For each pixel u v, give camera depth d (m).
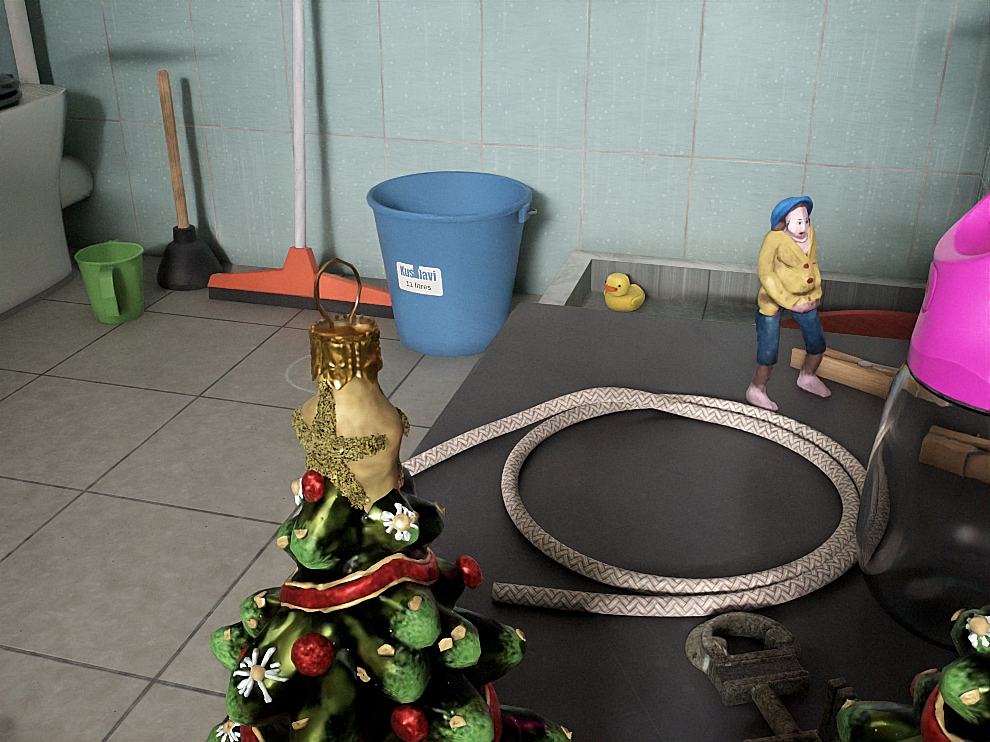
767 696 0.290
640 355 0.515
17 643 1.128
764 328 0.448
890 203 1.812
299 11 1.848
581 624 0.329
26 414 1.616
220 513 1.359
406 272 1.736
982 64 1.681
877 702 0.167
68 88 2.181
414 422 1.586
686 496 0.397
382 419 0.155
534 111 1.922
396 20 1.923
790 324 1.077
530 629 0.327
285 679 0.163
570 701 0.298
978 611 0.147
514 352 0.519
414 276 1.731
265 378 1.729
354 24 1.949
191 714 1.030
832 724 0.273
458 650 0.167
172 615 1.170
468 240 1.683
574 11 1.826
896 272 1.859
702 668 0.308
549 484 0.405
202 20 2.031
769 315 0.446
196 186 2.194
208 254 2.126
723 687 0.295
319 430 0.154
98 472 1.455
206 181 2.182
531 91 1.907
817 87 1.766
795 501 0.393
